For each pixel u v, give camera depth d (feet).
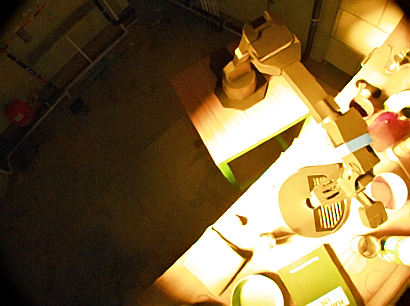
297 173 2.139
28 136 7.808
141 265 5.146
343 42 4.145
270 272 1.945
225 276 1.955
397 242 1.463
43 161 7.131
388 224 1.811
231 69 2.250
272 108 2.588
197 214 5.236
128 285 5.051
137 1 6.587
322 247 1.861
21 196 6.900
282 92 2.626
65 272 5.560
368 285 1.689
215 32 7.086
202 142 5.845
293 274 1.847
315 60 5.194
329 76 5.229
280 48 1.429
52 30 6.413
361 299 1.665
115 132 6.701
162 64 7.172
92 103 7.405
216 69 2.873
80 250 5.672
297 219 2.000
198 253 2.139
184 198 5.449
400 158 1.963
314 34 4.288
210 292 2.009
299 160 2.220
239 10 5.791
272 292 1.870
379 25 3.215
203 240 2.174
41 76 7.148
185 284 2.087
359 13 3.359
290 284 1.825
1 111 6.783
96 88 7.614
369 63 2.369
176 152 5.938
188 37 7.311
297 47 1.361
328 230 1.901
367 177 1.257
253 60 1.460
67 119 7.483
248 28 1.367
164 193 5.626
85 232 5.816
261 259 2.003
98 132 6.882
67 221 6.081
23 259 6.050
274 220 2.091
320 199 1.469
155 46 7.567
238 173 5.323
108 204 5.925
